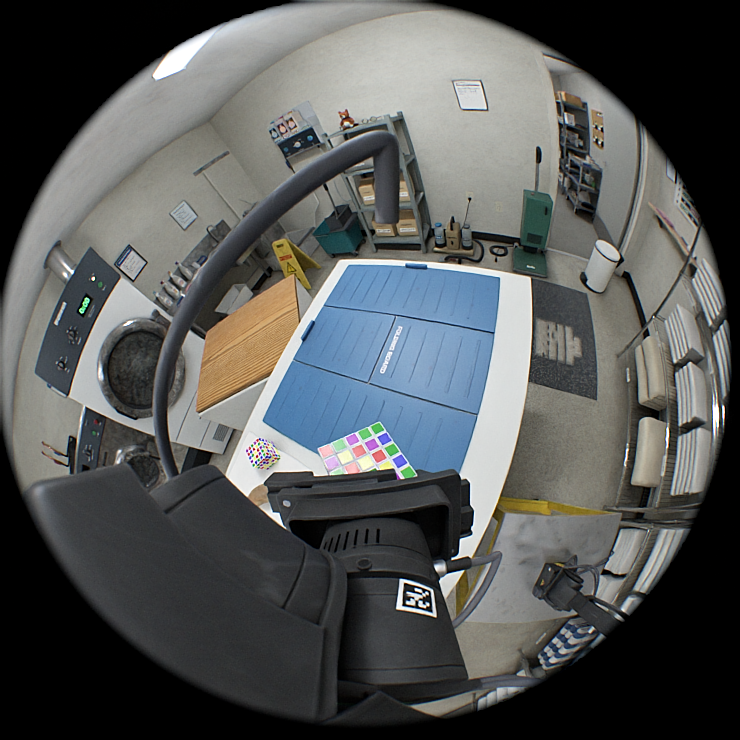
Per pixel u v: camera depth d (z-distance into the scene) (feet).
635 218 1.851
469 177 4.473
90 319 2.002
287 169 6.123
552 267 4.868
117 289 2.460
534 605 0.714
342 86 2.736
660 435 1.358
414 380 1.821
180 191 4.613
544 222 3.733
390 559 0.201
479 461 1.380
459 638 1.747
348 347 2.203
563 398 3.512
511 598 0.884
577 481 2.650
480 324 1.830
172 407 4.170
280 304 3.647
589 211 4.664
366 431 0.648
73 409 2.754
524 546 1.138
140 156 2.160
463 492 0.425
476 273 2.115
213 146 4.611
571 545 0.909
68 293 1.347
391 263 2.602
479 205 5.165
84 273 1.600
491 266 5.633
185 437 4.558
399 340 2.042
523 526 1.240
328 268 8.066
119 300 2.570
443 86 2.128
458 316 1.943
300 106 3.478
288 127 4.041
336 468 0.563
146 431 3.521
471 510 0.398
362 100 3.145
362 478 0.410
